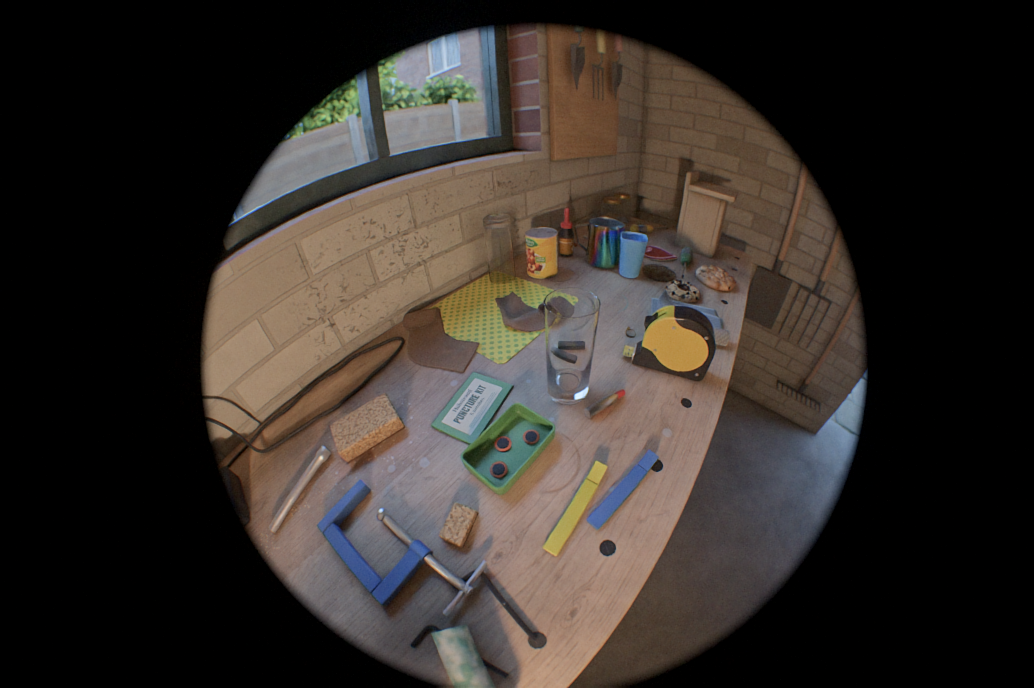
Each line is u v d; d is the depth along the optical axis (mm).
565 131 679
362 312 501
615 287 641
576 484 323
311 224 353
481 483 328
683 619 732
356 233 425
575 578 246
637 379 437
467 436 372
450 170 511
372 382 454
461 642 175
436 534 282
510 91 598
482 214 632
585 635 202
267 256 313
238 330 310
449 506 307
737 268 735
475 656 170
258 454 339
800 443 1186
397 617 210
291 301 376
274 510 277
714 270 657
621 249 631
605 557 259
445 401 421
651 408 396
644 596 827
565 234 721
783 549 824
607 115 783
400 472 337
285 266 345
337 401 425
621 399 411
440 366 471
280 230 315
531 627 211
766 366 1284
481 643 198
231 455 329
